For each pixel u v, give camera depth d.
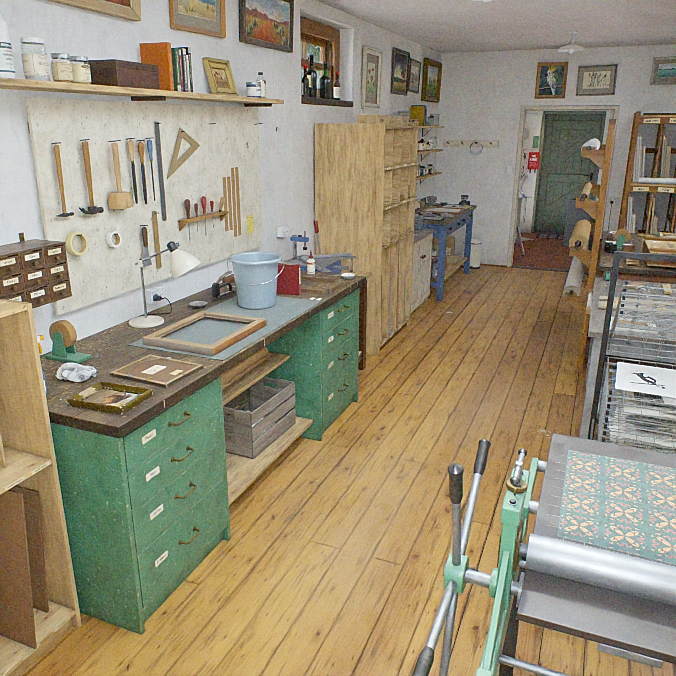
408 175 5.467
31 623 2.198
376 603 2.565
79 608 2.503
